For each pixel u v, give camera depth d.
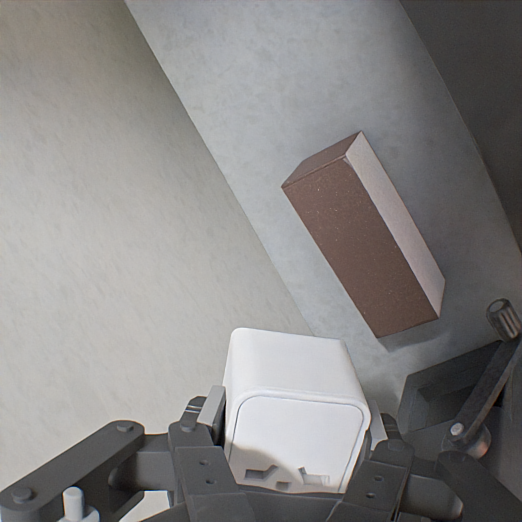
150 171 0.336
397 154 0.281
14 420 0.215
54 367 0.242
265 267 0.414
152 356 0.296
